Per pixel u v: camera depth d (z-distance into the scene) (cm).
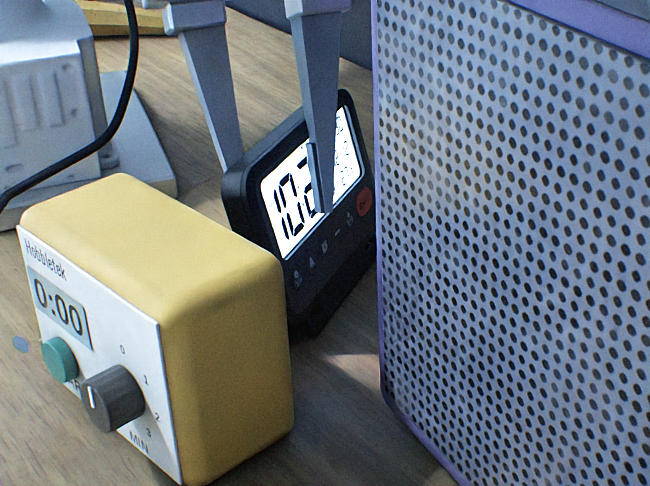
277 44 81.4
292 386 43.9
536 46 25.1
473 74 28.0
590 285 25.8
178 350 35.0
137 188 41.9
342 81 74.0
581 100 24.2
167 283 35.5
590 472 28.1
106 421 37.0
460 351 32.9
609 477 27.3
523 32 25.5
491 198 28.8
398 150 33.1
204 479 38.1
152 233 38.6
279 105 70.6
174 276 35.9
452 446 35.3
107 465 40.1
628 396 25.6
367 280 50.9
